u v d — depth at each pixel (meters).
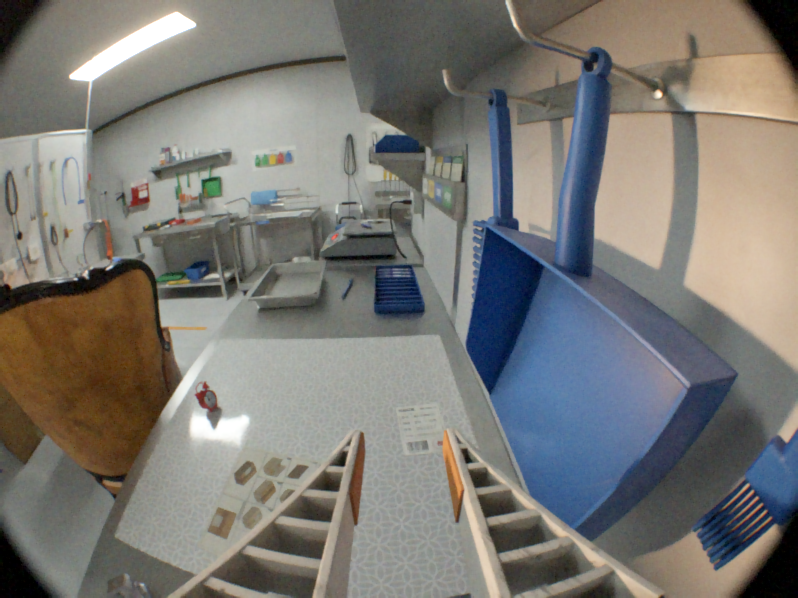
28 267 0.722
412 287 1.031
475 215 0.593
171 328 2.279
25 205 0.642
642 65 0.120
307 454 0.431
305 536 0.059
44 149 0.687
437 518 0.329
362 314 0.869
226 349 0.689
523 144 0.357
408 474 0.402
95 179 2.529
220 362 0.638
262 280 0.996
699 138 0.099
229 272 2.992
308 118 2.703
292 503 0.067
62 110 1.165
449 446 0.100
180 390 0.533
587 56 0.111
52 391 0.328
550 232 0.322
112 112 1.986
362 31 0.284
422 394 0.569
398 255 1.367
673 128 0.119
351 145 2.824
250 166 2.843
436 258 1.011
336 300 0.952
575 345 0.214
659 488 0.127
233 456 0.405
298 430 0.477
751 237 0.075
